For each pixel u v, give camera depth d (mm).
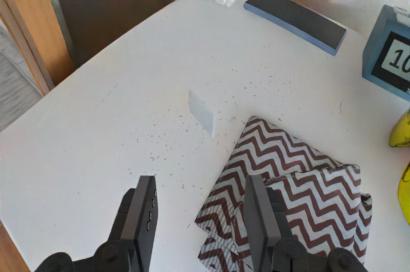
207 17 319
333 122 222
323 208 160
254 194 100
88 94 227
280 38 300
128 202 99
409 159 203
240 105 227
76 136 197
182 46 276
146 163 187
